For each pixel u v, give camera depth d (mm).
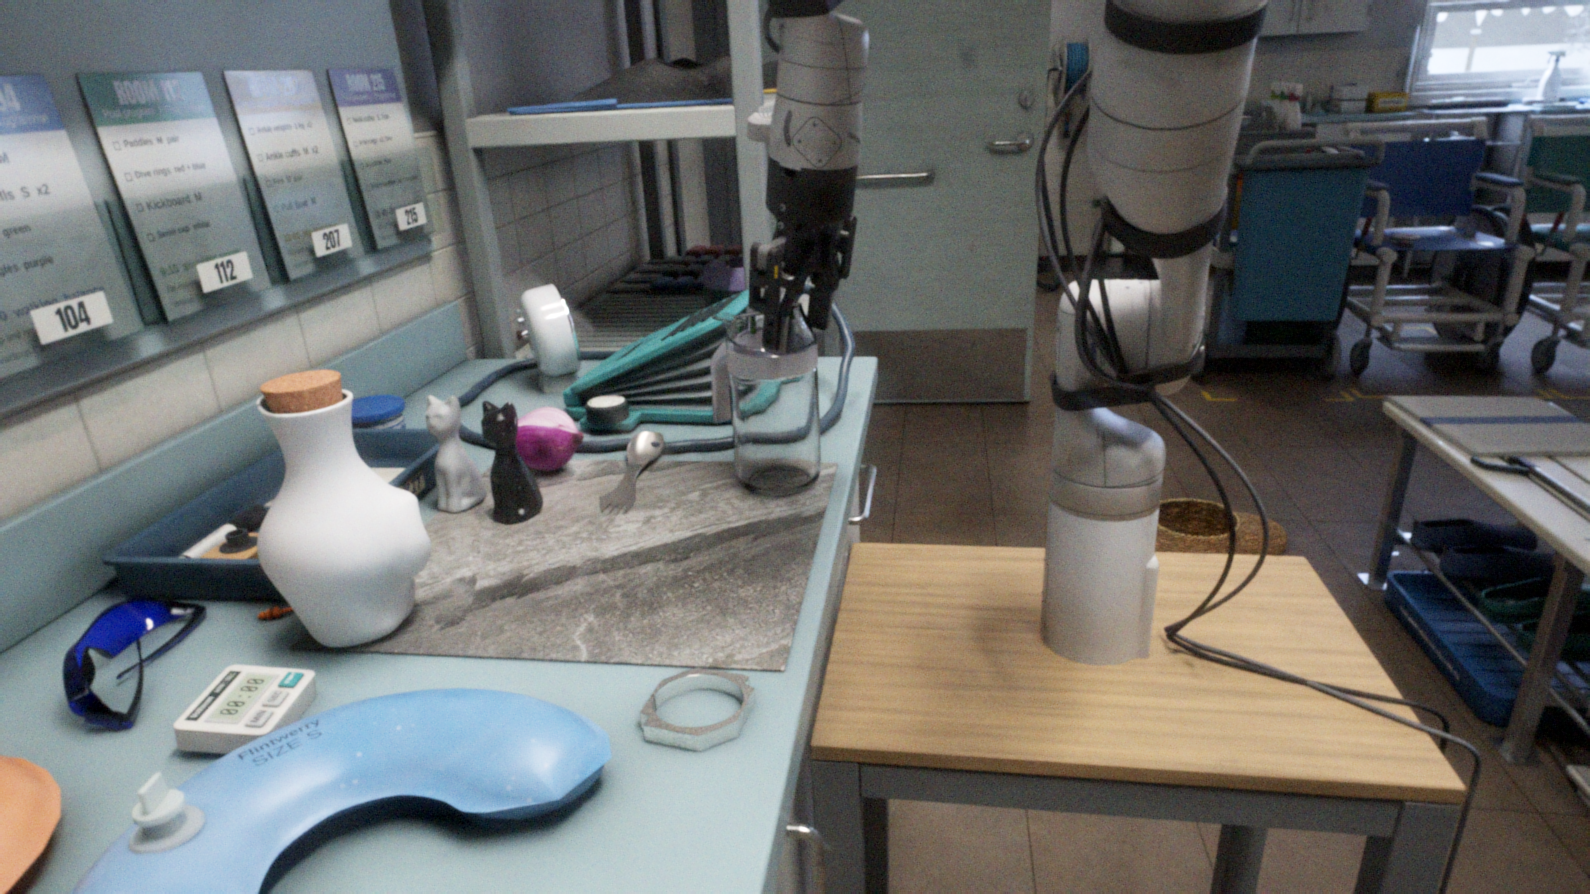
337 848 534
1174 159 591
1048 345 4605
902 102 3452
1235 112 579
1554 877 1586
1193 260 660
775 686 652
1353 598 2401
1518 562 2128
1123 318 737
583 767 541
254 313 1013
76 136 801
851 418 1136
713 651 691
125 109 844
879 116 3479
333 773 534
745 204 1346
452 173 1394
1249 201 3543
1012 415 3736
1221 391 3877
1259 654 856
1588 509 1770
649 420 1149
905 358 3826
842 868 820
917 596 977
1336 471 3108
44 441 791
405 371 1294
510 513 901
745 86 1284
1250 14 530
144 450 887
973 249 3628
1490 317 3760
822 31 715
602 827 538
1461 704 2004
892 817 1784
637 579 795
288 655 719
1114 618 832
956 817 1776
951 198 3564
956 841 1722
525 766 526
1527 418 2192
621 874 506
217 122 950
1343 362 4148
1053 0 5550
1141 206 627
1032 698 813
